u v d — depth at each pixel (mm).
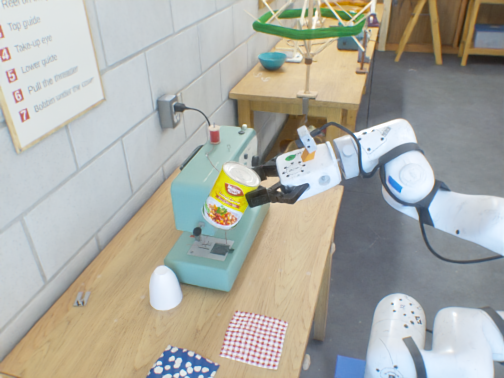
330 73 2328
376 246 2402
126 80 1270
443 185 782
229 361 927
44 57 945
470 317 764
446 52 5607
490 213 693
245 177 782
